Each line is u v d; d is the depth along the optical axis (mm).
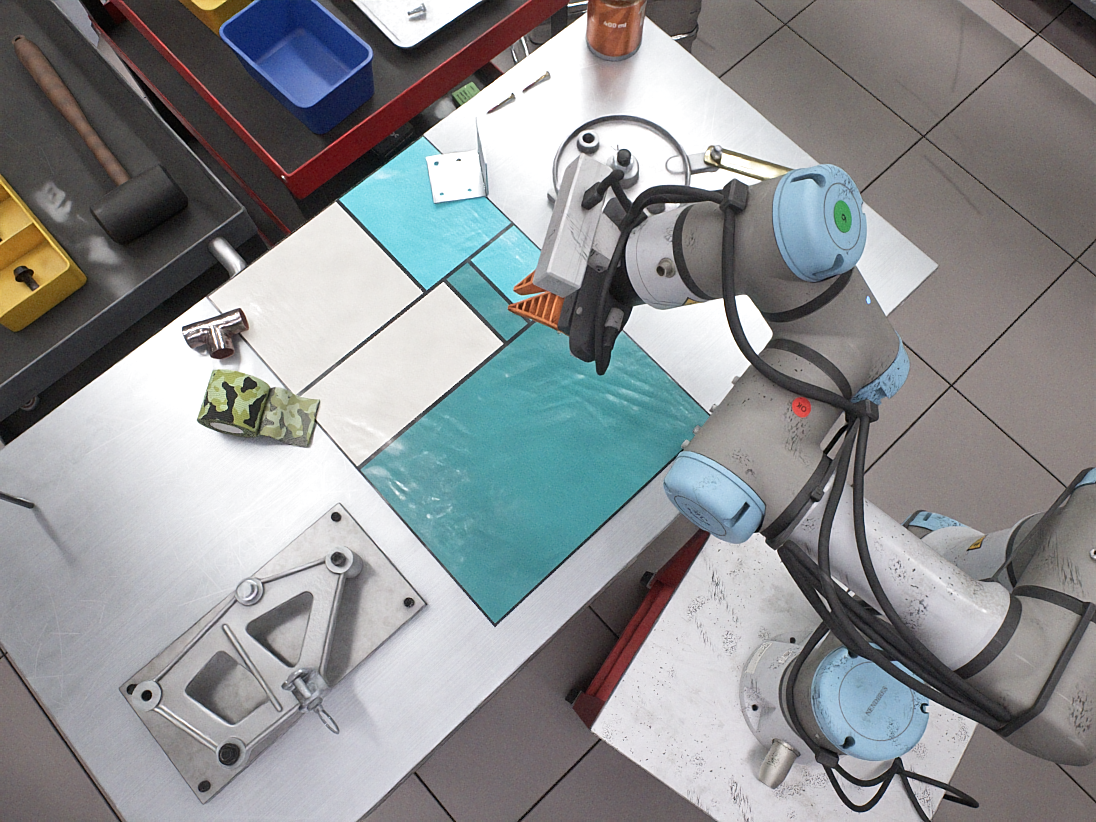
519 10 1040
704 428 502
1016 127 2012
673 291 531
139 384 841
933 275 1888
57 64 1061
